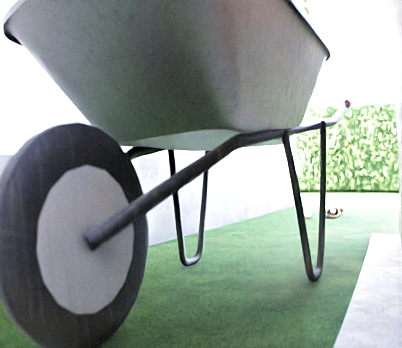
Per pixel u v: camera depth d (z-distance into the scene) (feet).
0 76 3.358
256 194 9.305
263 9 1.974
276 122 2.645
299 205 2.938
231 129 2.287
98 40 2.010
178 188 2.102
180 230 3.886
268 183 10.096
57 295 1.756
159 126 2.399
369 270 3.337
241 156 8.475
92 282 1.939
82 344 1.924
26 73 3.643
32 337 1.691
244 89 2.123
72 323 1.835
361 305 2.418
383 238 5.048
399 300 2.381
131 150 3.006
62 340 1.805
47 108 3.931
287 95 2.637
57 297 1.756
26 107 3.681
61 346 1.819
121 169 2.107
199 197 6.849
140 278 2.289
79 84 2.385
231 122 2.232
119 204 2.095
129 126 2.518
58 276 1.760
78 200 1.856
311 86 2.980
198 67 1.912
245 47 1.972
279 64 2.367
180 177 2.102
